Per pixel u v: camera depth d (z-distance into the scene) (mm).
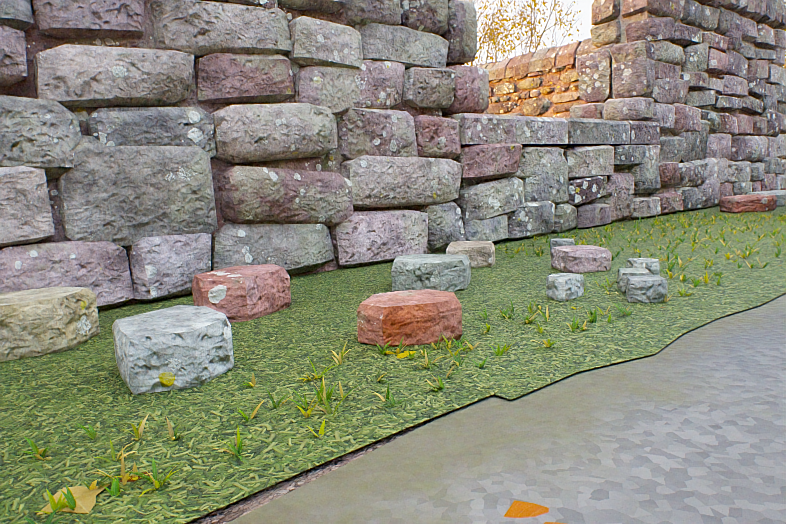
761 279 1269
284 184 1540
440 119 1924
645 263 1311
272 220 1539
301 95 1617
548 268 1548
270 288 1169
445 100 1948
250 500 491
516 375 745
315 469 539
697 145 3193
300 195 1574
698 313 1010
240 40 1476
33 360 928
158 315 867
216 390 748
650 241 1991
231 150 1461
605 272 1447
